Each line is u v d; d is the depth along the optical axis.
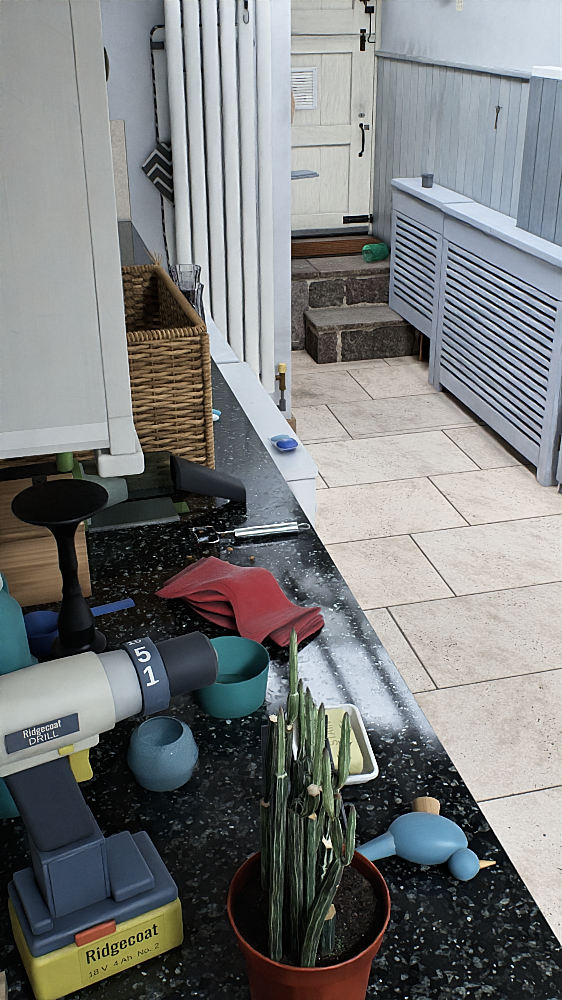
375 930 0.722
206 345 1.505
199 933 0.835
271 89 3.409
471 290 4.055
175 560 1.386
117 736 1.058
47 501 0.990
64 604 1.040
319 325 4.754
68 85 0.733
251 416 2.007
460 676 2.629
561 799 2.226
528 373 3.641
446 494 3.582
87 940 0.761
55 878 0.750
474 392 4.130
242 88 3.275
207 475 1.494
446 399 4.419
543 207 3.573
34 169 0.753
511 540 3.280
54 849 0.748
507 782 2.275
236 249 3.502
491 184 4.081
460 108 4.280
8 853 0.914
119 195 3.428
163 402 1.530
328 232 5.504
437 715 2.488
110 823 0.947
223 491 1.509
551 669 2.658
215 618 1.246
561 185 3.434
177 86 3.222
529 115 3.590
